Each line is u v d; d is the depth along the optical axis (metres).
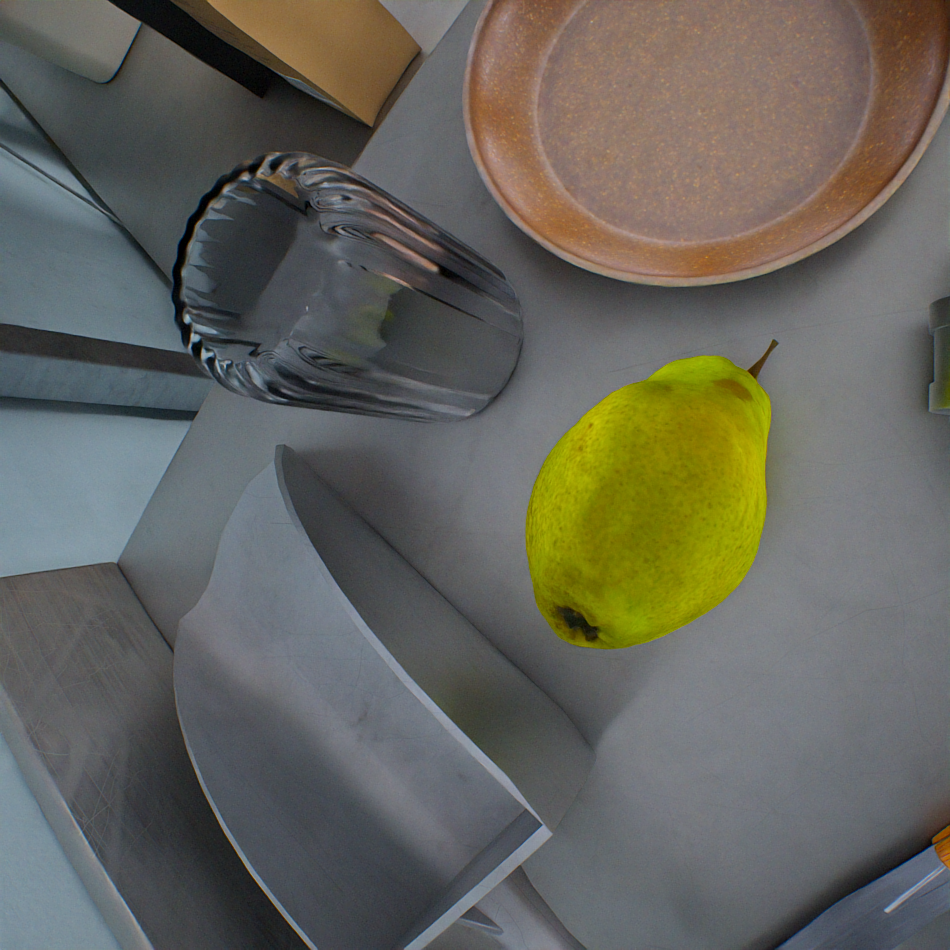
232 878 0.228
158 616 0.308
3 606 0.254
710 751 0.191
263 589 0.271
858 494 0.172
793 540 0.180
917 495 0.164
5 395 0.371
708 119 0.184
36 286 0.525
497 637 0.224
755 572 0.185
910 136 0.147
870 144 0.160
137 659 0.283
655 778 0.199
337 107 0.566
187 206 0.697
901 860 0.164
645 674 0.201
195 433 0.292
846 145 0.166
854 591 0.172
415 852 0.228
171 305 0.692
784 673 0.181
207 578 0.290
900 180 0.143
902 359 0.165
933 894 0.155
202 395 0.513
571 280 0.210
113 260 0.684
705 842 0.191
